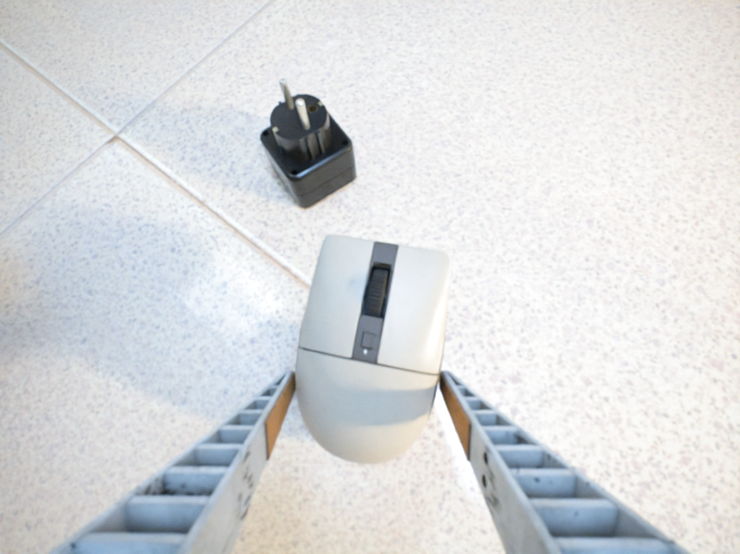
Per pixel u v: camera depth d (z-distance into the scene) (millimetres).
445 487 202
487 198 257
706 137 259
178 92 311
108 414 229
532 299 232
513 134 272
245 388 228
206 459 113
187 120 300
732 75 274
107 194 283
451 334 229
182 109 304
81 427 228
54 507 214
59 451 224
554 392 214
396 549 195
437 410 215
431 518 198
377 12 323
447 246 248
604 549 75
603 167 258
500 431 122
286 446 215
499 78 290
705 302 223
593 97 278
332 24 323
